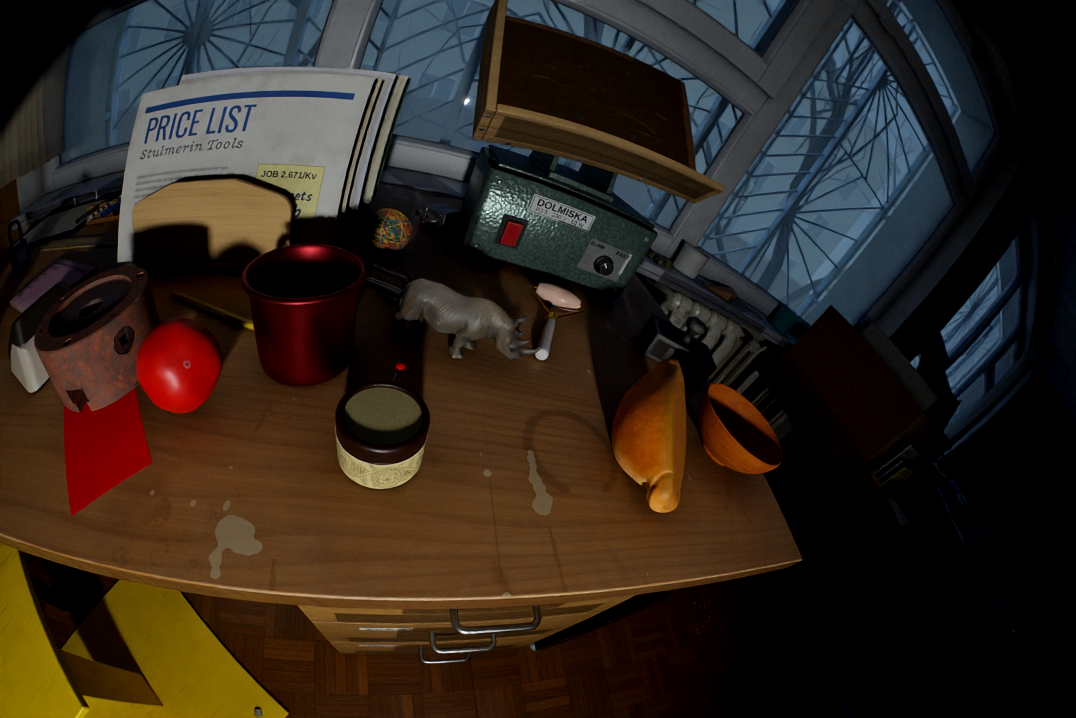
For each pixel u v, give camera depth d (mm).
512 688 808
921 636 1856
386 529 205
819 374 972
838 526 1588
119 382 134
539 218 408
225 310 235
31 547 78
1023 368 1329
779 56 395
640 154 343
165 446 164
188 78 128
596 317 481
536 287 435
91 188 250
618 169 387
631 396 307
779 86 475
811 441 1010
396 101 306
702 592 1215
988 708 893
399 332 301
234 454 187
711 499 344
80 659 245
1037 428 1600
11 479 76
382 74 238
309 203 267
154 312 151
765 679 1084
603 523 272
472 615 429
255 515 174
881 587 1891
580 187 400
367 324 300
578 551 249
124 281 128
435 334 326
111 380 127
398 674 729
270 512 179
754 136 634
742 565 307
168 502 150
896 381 719
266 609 679
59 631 327
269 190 225
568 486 280
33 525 83
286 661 637
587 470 298
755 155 685
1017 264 704
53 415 117
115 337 117
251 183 212
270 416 212
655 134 389
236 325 240
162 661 476
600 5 362
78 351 95
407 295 271
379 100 260
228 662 562
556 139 327
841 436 892
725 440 333
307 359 215
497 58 246
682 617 1119
